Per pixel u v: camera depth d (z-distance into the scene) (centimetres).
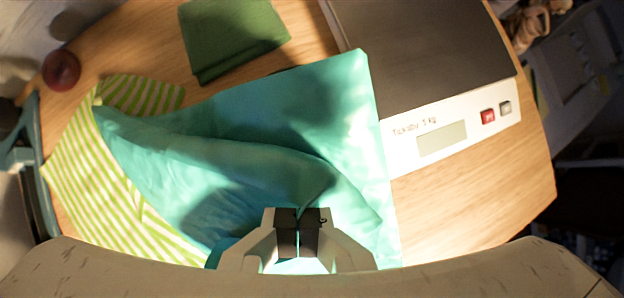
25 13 17.5
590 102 38.1
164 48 27.6
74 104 27.2
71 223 25.1
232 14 27.1
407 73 22.7
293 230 8.9
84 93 27.4
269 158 13.0
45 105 27.5
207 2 27.6
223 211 17.1
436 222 25.0
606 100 38.1
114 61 27.7
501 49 22.9
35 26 21.0
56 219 24.8
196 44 27.0
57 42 27.5
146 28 28.1
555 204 47.6
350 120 13.8
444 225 24.9
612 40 39.5
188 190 14.8
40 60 27.7
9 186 25.0
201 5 27.5
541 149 25.5
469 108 23.5
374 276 5.4
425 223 25.0
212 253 18.3
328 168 12.0
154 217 25.1
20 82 27.6
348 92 13.2
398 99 22.4
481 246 24.4
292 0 28.0
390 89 22.5
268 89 14.6
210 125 20.5
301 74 13.7
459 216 25.0
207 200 15.8
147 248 24.8
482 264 5.1
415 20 23.3
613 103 50.6
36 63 27.4
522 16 29.9
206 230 19.2
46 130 27.0
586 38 40.4
